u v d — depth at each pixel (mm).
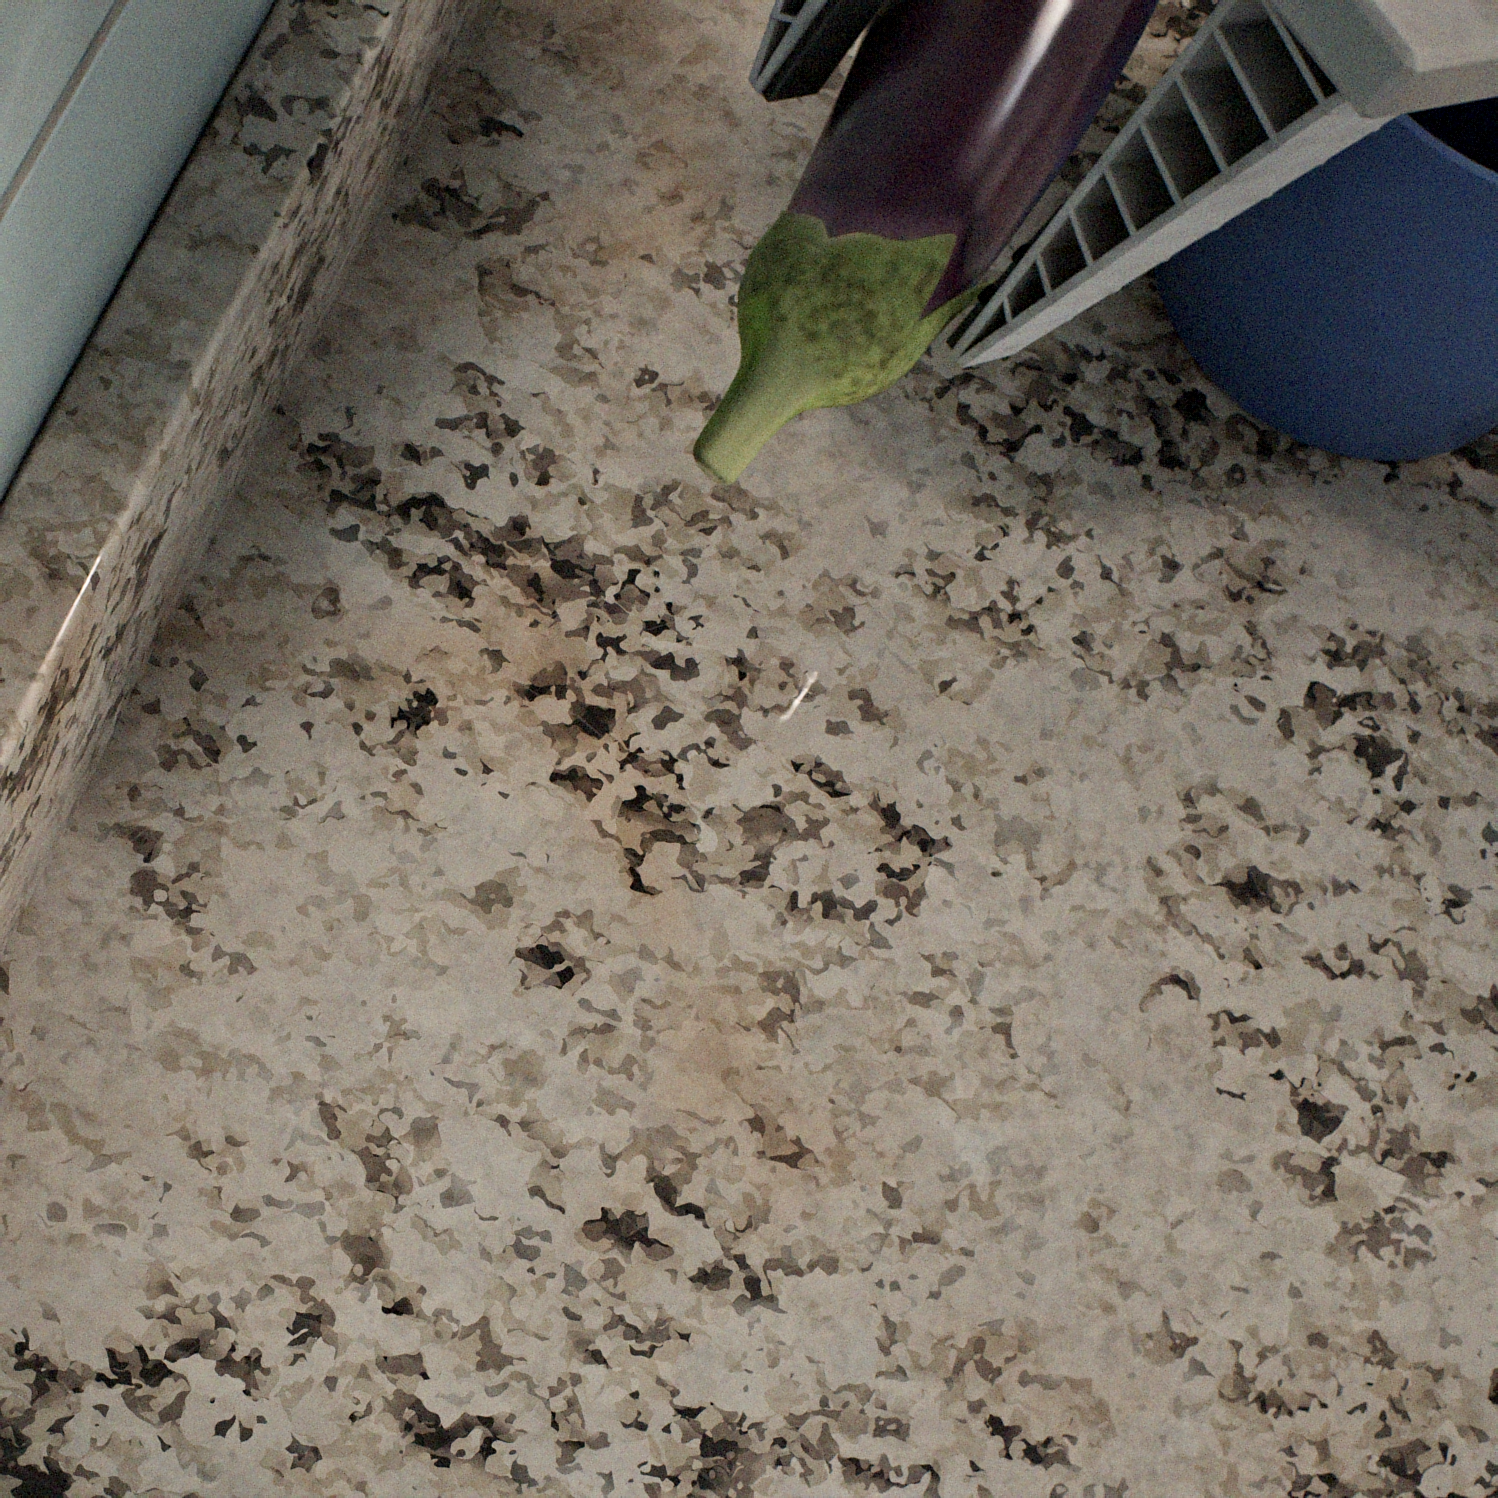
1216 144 368
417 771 528
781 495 543
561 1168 510
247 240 476
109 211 451
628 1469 497
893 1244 508
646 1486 496
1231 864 527
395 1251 506
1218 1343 504
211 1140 510
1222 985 521
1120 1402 501
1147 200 388
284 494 541
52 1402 498
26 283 426
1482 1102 517
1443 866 528
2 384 437
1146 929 523
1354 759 533
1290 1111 515
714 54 568
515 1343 502
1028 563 541
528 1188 509
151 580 501
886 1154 512
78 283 453
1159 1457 499
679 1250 507
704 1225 508
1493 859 529
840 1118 513
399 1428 498
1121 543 543
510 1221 507
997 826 528
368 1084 513
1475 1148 514
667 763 529
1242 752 533
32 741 466
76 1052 513
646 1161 510
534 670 533
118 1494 494
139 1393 498
